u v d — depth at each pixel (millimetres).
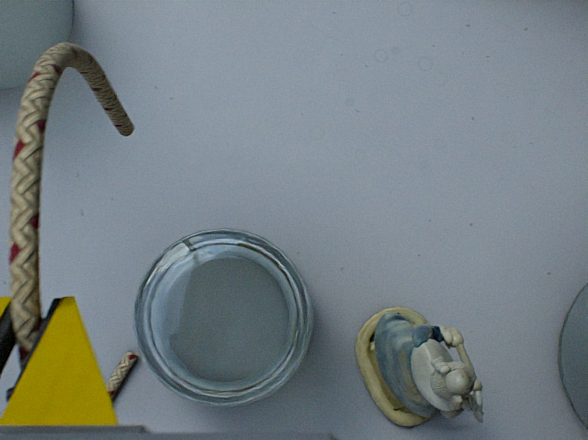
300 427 415
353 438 414
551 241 427
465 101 434
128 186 426
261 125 430
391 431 415
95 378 150
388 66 435
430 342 344
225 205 426
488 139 432
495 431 416
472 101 434
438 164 430
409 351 352
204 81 432
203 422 414
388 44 436
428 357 340
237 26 436
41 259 421
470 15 439
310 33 436
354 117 432
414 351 345
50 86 184
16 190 170
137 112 430
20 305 169
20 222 169
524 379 419
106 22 435
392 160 430
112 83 431
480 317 422
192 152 428
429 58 436
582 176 430
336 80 434
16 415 139
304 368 418
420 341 343
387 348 389
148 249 423
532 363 420
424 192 428
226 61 434
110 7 436
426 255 425
